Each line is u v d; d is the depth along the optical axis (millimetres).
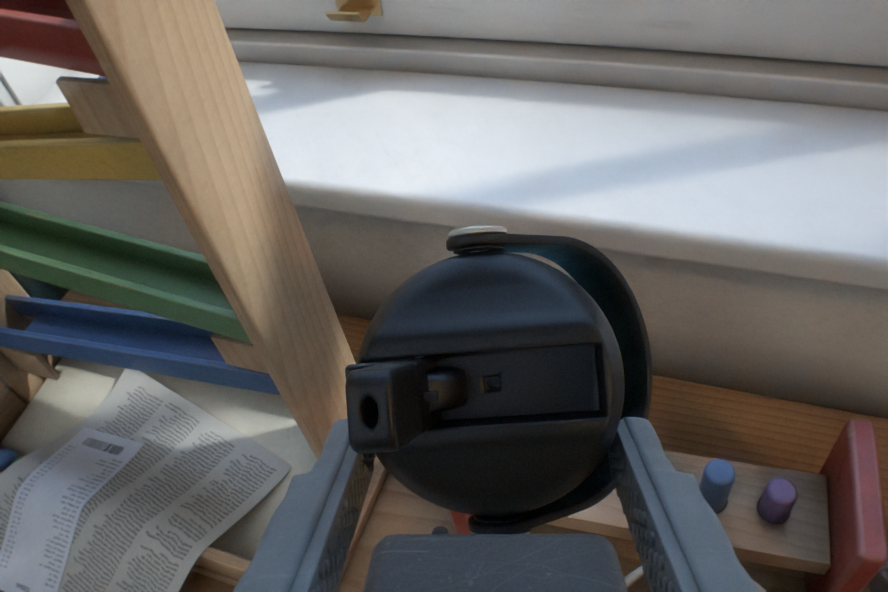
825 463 483
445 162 540
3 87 668
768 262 451
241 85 359
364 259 690
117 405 651
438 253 647
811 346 578
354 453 185
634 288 597
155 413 638
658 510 155
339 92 627
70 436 629
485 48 610
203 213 348
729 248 454
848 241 437
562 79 596
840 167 482
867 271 429
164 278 485
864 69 523
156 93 305
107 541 542
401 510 575
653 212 476
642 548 160
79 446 617
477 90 600
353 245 679
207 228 353
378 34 652
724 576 131
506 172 523
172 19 306
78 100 331
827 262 435
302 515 155
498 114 573
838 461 452
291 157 571
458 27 614
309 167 559
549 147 536
